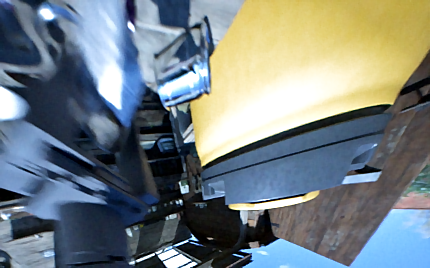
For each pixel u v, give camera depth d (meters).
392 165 0.689
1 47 0.234
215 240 2.917
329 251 1.107
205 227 3.065
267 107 0.413
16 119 0.061
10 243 2.219
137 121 1.895
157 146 2.640
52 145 0.070
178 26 0.266
